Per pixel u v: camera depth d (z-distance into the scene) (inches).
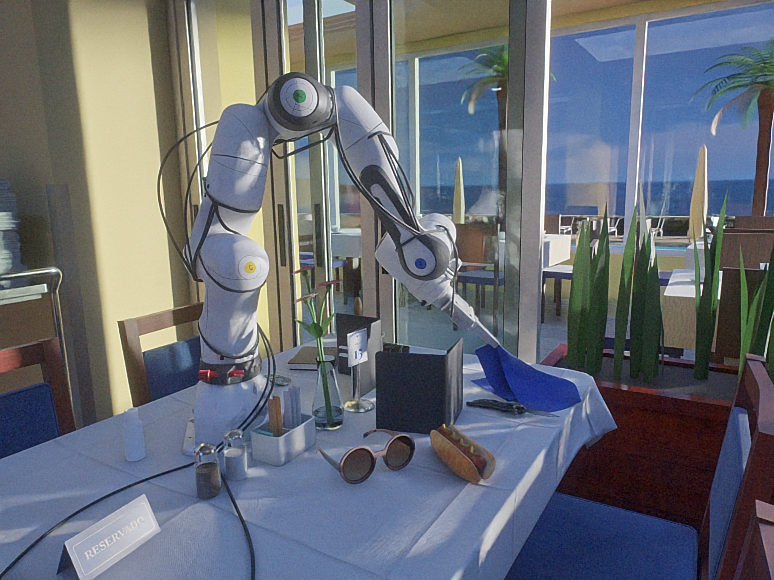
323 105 40.05
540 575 41.58
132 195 79.23
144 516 30.11
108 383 78.36
